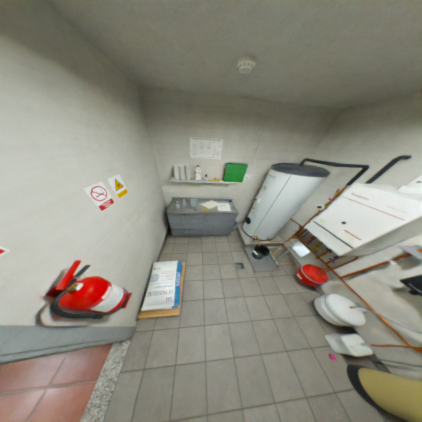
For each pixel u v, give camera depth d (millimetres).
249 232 2181
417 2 371
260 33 510
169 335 1142
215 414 824
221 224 2047
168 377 940
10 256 376
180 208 1857
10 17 366
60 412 797
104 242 758
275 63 687
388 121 1024
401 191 818
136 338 1111
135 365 979
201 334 1161
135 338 1111
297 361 1051
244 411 839
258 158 1693
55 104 484
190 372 966
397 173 972
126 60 755
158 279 1305
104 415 797
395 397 759
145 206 1345
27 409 799
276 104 1280
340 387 949
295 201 1482
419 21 422
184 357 1031
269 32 503
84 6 452
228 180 1729
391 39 495
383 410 828
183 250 2034
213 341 1125
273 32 501
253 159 1682
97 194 694
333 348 1118
